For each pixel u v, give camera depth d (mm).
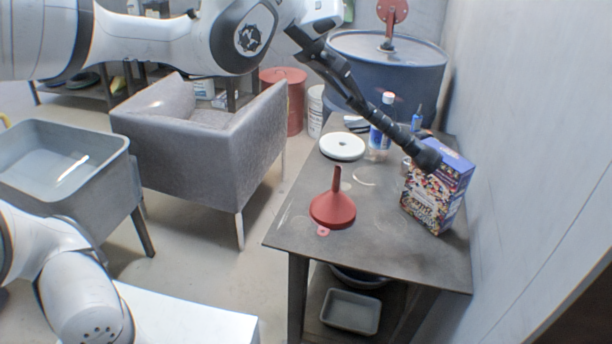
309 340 1133
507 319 475
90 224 1175
